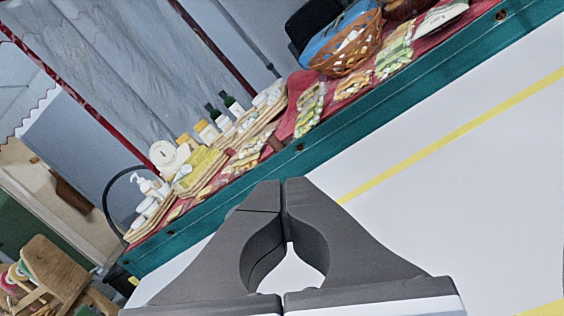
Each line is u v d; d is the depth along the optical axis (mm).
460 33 906
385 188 643
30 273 1638
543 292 350
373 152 764
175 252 1426
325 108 1173
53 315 1589
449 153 596
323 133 1090
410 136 713
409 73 968
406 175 630
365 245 132
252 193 163
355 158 797
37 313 1634
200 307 108
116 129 1936
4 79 3718
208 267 132
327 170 845
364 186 692
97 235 5996
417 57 982
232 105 1828
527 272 373
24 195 5467
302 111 1200
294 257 675
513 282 376
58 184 5864
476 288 397
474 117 621
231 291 123
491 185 488
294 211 151
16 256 5013
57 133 4614
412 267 122
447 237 474
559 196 411
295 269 645
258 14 3543
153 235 1452
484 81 681
